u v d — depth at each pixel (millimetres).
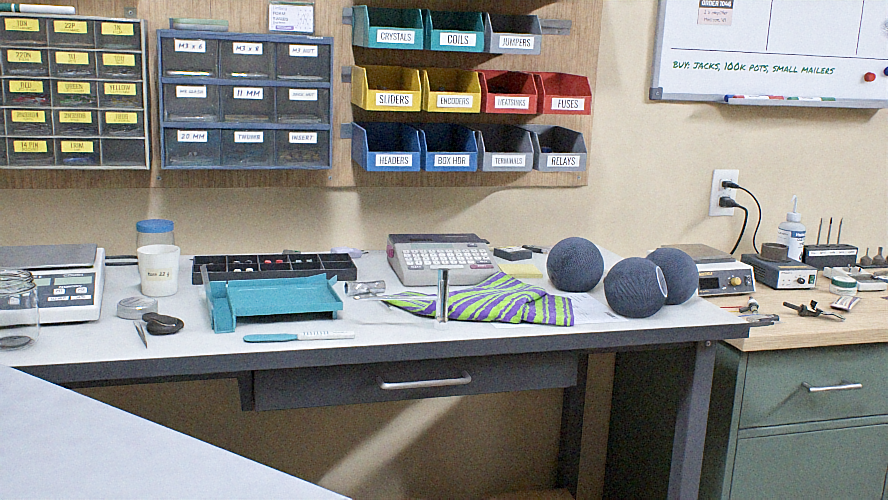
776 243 1980
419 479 2006
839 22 2031
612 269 1453
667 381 1838
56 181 1617
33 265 1352
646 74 1929
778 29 1988
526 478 2091
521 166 1693
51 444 515
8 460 494
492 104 1647
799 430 1675
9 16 1476
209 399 1815
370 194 1811
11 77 1422
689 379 1505
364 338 1285
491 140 1835
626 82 1920
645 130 1962
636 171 1980
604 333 1370
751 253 2126
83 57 1445
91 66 1585
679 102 1970
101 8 1570
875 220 2213
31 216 1630
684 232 2056
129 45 1523
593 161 1942
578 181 1930
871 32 2063
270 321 1343
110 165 1502
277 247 1780
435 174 1829
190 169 1682
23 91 1431
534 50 1646
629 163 1970
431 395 1351
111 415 557
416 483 2006
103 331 1265
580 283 1557
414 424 1968
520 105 1662
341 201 1796
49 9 1445
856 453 1733
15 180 1596
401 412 1952
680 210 2038
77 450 509
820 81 2054
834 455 1717
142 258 1423
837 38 2039
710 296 1812
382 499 1990
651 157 1982
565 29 1835
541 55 1835
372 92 1575
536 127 1857
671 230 2044
